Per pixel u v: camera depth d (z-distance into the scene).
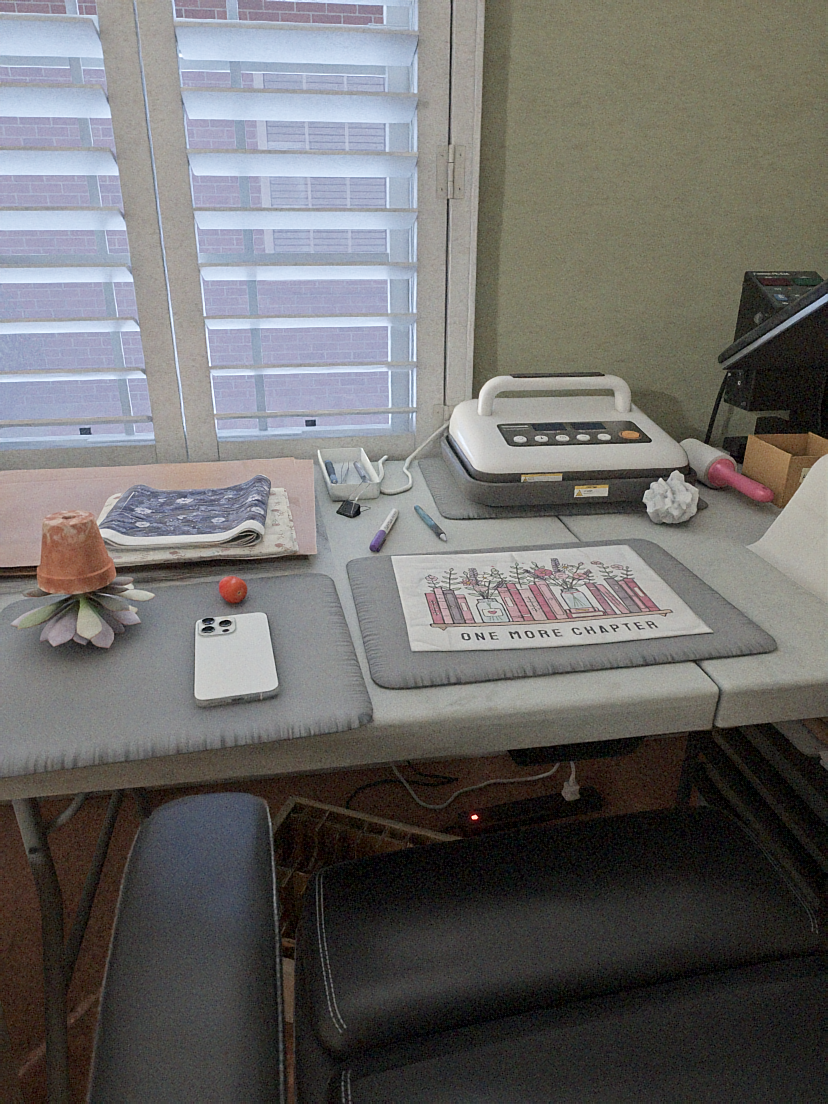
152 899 0.401
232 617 0.739
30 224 1.133
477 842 0.752
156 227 1.142
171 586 0.827
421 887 0.689
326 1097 0.547
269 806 1.555
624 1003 0.593
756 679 0.674
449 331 1.264
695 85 1.227
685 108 1.239
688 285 1.359
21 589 0.833
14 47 1.050
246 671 0.652
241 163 1.127
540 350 1.364
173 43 1.053
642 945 0.639
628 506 1.083
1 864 1.408
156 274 1.169
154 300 1.183
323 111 1.130
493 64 1.169
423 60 1.109
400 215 1.174
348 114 1.144
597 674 0.682
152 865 0.427
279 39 1.064
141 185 1.117
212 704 0.615
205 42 1.062
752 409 1.234
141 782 0.604
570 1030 0.571
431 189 1.182
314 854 1.338
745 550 0.949
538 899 0.669
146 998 0.348
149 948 0.372
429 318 1.262
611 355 1.389
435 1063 0.549
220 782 1.619
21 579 0.837
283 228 1.217
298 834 1.348
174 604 0.786
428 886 0.690
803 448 1.187
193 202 1.149
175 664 0.677
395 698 0.646
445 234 1.212
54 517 0.685
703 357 1.419
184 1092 0.312
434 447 1.354
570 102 1.208
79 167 1.113
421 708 0.633
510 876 0.699
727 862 0.719
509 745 0.649
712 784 1.348
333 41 1.075
